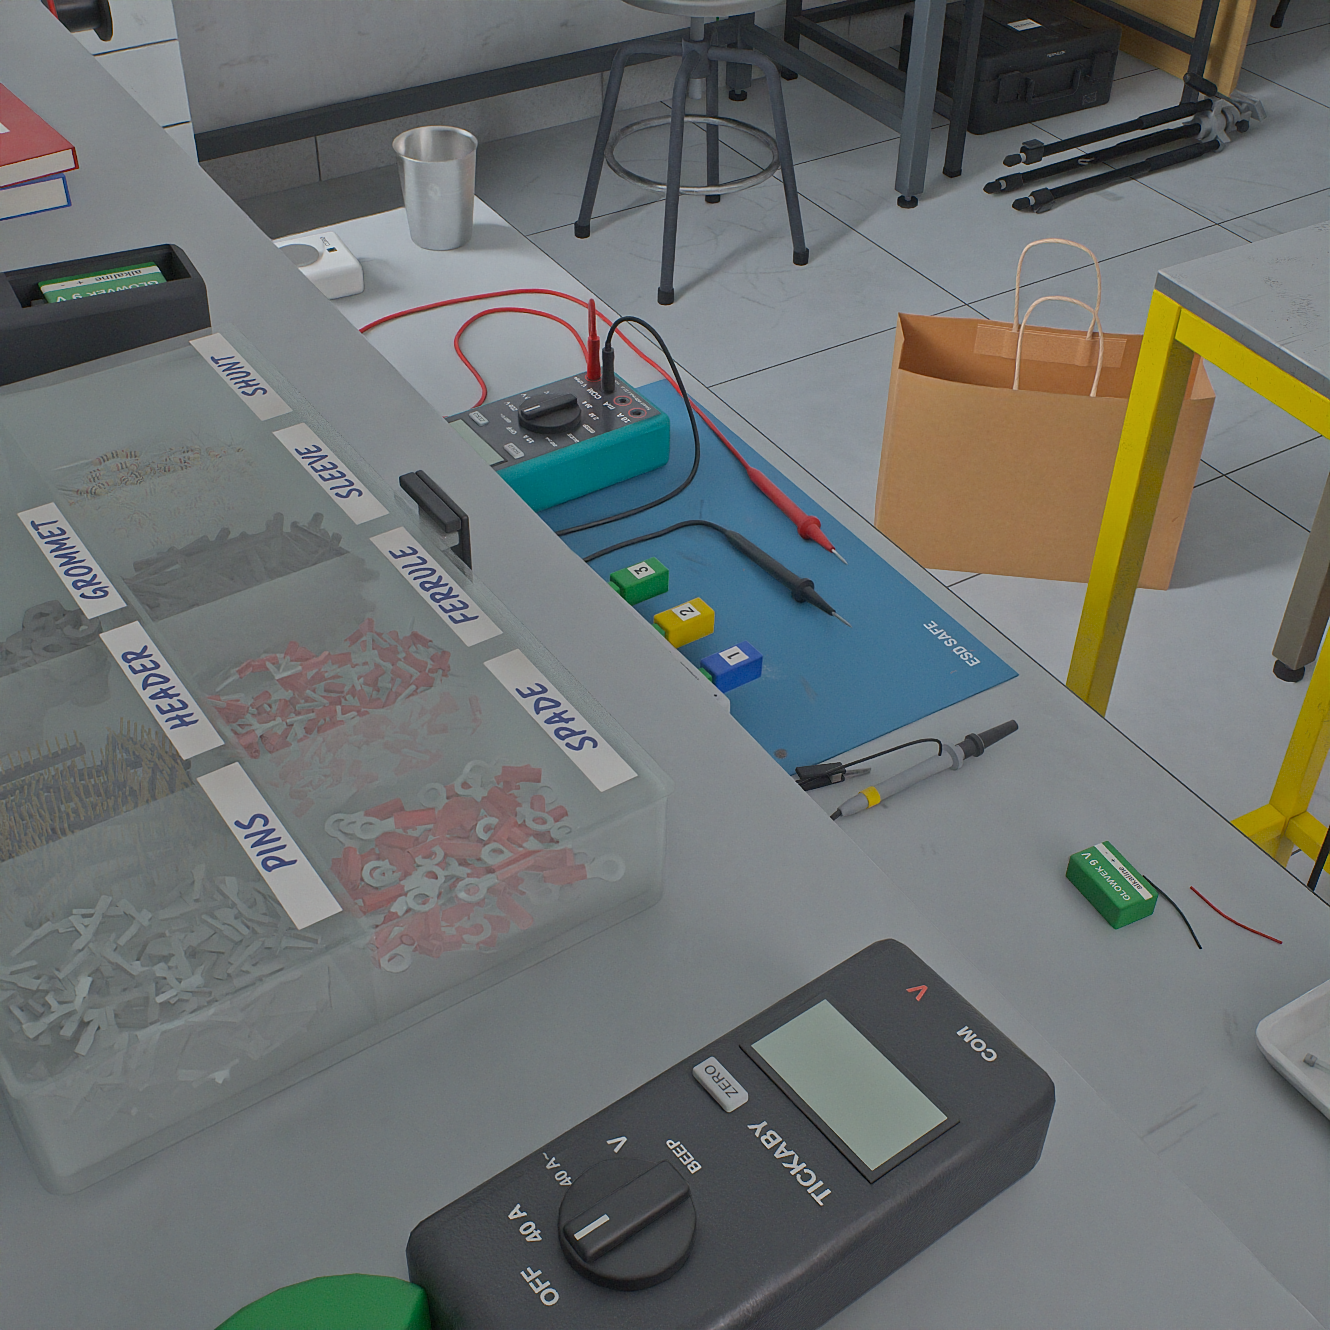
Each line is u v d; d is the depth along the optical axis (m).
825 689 1.082
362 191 3.296
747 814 0.496
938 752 1.020
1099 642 1.507
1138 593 2.405
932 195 3.330
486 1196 0.363
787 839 0.489
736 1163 0.370
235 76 3.131
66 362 0.650
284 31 3.133
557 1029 0.437
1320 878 2.007
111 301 0.645
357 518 0.523
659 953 0.457
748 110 3.614
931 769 1.017
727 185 2.922
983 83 3.468
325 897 0.409
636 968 0.453
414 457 0.629
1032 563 2.407
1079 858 0.956
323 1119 0.416
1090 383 2.380
